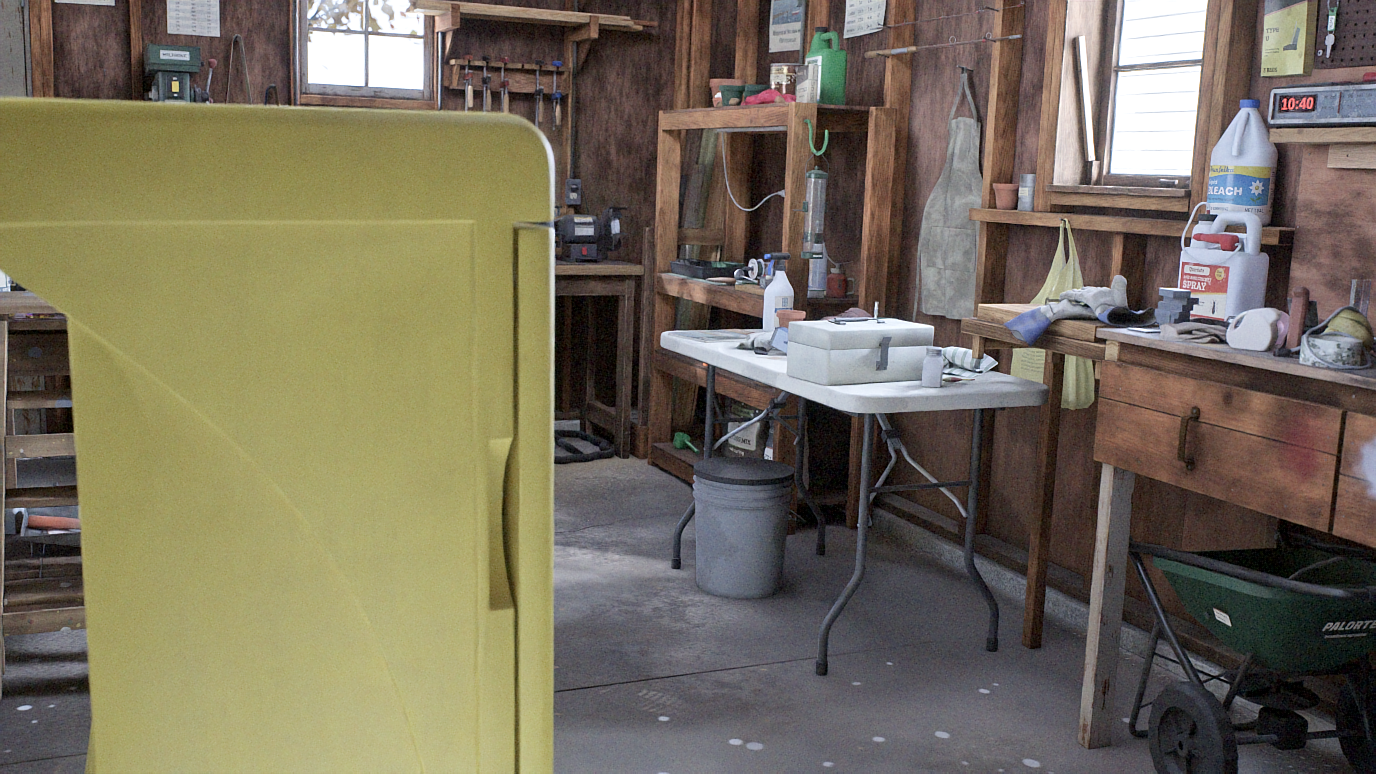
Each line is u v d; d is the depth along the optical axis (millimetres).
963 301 4347
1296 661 2638
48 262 1446
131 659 1567
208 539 1581
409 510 1659
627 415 5679
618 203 6237
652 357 5530
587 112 6105
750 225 5842
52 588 3050
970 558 3449
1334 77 2950
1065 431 3964
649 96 6213
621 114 6172
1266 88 3243
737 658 3418
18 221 1414
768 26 5626
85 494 1517
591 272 5471
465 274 1640
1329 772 2870
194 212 1485
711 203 5804
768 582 3917
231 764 1636
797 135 4361
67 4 5188
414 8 5463
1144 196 3511
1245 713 3177
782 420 4099
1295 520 2381
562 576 4048
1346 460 2279
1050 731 3032
